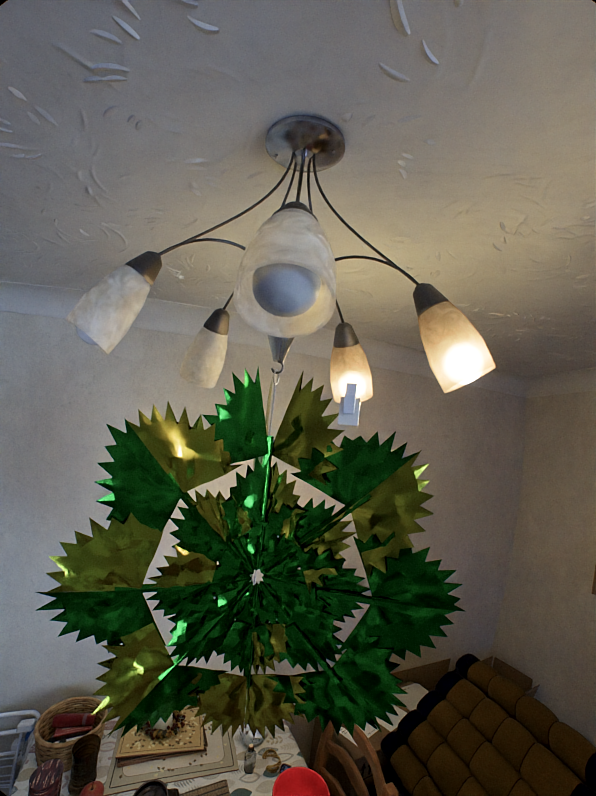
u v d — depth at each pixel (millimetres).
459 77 336
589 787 682
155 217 731
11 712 1012
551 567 1559
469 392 1791
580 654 1296
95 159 523
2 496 1106
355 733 940
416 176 540
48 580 1132
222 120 451
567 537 1514
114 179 586
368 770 1040
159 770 905
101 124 444
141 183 605
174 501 364
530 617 1591
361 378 602
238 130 473
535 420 1855
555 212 538
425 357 1660
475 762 825
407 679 1565
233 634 402
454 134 427
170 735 996
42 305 1197
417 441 1668
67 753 867
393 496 388
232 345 1437
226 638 399
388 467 399
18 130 446
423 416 1688
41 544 1140
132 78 369
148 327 1334
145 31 314
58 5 293
